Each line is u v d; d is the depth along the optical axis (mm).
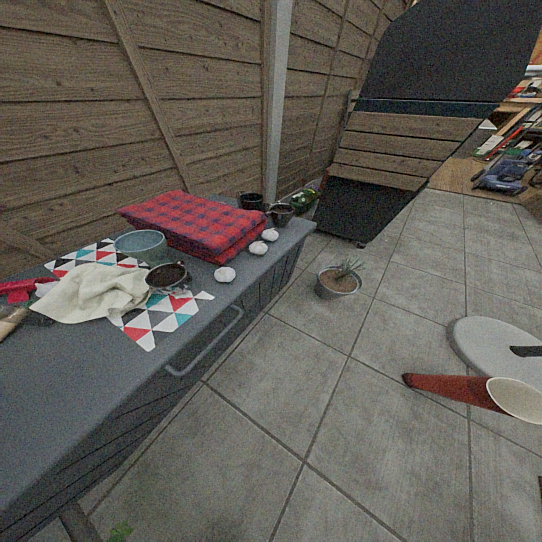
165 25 437
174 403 578
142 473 520
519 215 1670
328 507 483
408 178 756
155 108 504
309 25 747
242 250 484
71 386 260
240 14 541
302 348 779
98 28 366
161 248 344
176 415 615
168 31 447
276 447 562
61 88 374
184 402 639
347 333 831
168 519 466
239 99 699
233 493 497
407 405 643
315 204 1762
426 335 830
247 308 585
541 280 1088
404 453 557
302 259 1188
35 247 481
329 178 966
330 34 865
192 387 655
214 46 538
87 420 234
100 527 456
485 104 542
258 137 899
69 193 479
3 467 204
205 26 495
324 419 612
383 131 680
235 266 440
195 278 411
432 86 563
